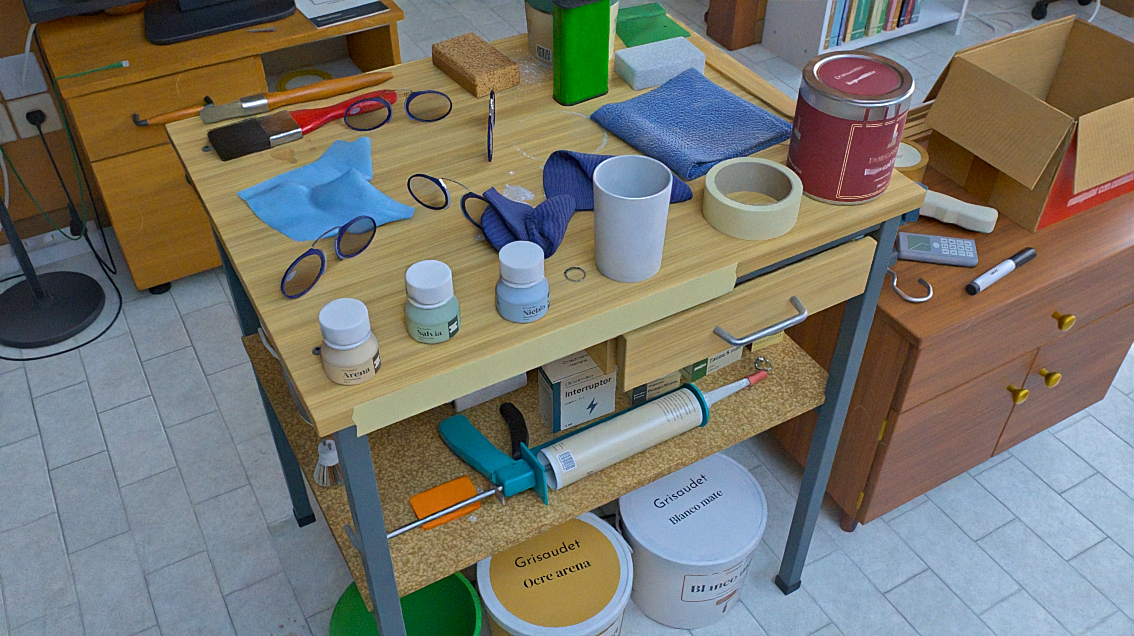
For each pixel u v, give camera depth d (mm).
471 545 1110
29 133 2068
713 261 973
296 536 1639
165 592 1561
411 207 1021
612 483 1175
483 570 1368
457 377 869
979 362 1404
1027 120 1372
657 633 1507
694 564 1373
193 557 1609
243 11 1889
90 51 1801
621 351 981
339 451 880
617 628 1377
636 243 913
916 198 1061
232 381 1906
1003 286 1350
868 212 1034
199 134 1149
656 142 1099
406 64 1275
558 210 986
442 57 1242
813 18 2709
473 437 1191
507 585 1350
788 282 1039
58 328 1987
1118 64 1510
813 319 1476
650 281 950
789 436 1644
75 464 1754
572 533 1413
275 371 1315
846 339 1204
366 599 1059
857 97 967
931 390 1381
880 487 1492
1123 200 1500
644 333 969
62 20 1895
